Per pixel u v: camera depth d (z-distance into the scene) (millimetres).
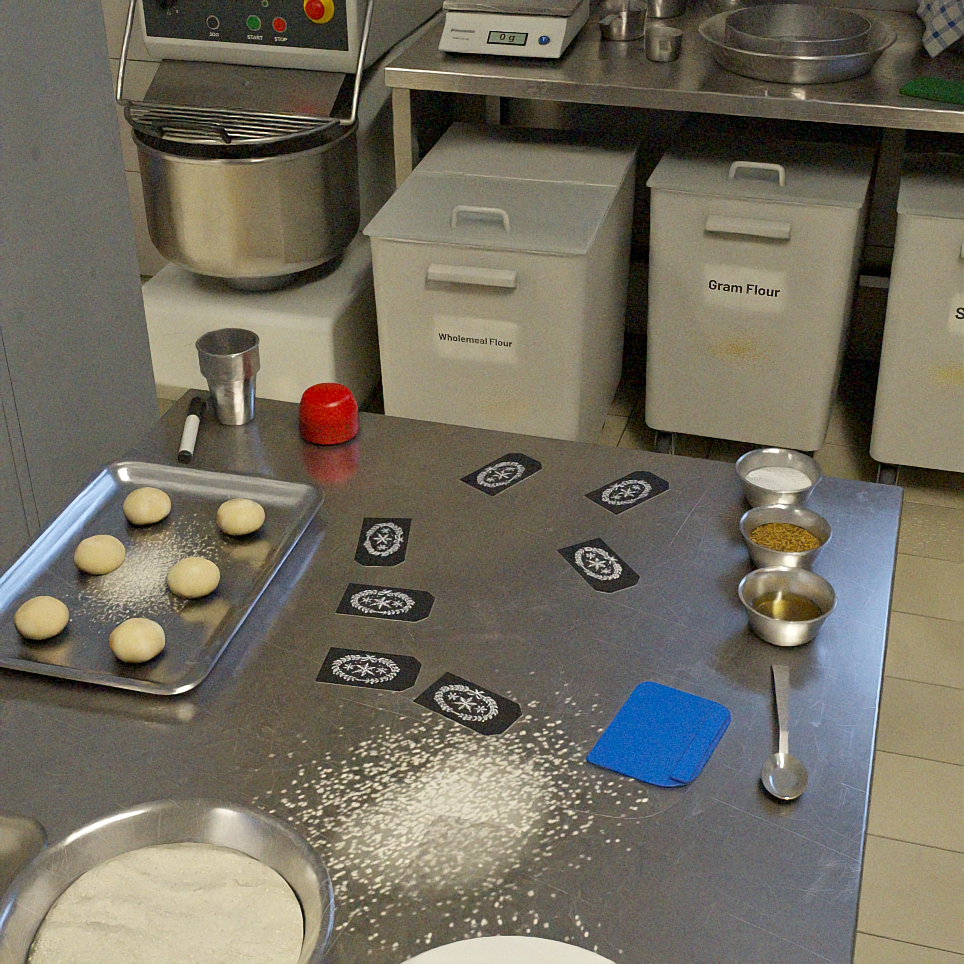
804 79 2719
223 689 1316
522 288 2646
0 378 1497
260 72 3034
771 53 2729
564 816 1178
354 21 2917
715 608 1411
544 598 1428
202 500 1579
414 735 1261
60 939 1058
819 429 3028
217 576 1431
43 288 1549
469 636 1378
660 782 1206
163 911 1077
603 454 1659
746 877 1121
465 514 1556
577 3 2918
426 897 1107
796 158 2955
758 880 1119
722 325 2965
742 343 2973
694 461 1644
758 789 1202
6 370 1505
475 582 1451
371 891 1113
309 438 1680
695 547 1500
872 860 2240
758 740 1252
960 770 2406
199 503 1574
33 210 1511
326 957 1060
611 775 1217
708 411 3078
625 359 3667
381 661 1347
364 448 1675
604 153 2991
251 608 1387
